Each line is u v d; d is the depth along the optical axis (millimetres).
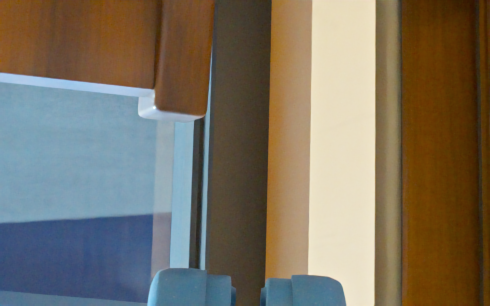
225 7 1111
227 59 1102
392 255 954
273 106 1105
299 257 1031
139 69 651
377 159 964
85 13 649
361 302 939
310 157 1036
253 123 1102
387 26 992
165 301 163
